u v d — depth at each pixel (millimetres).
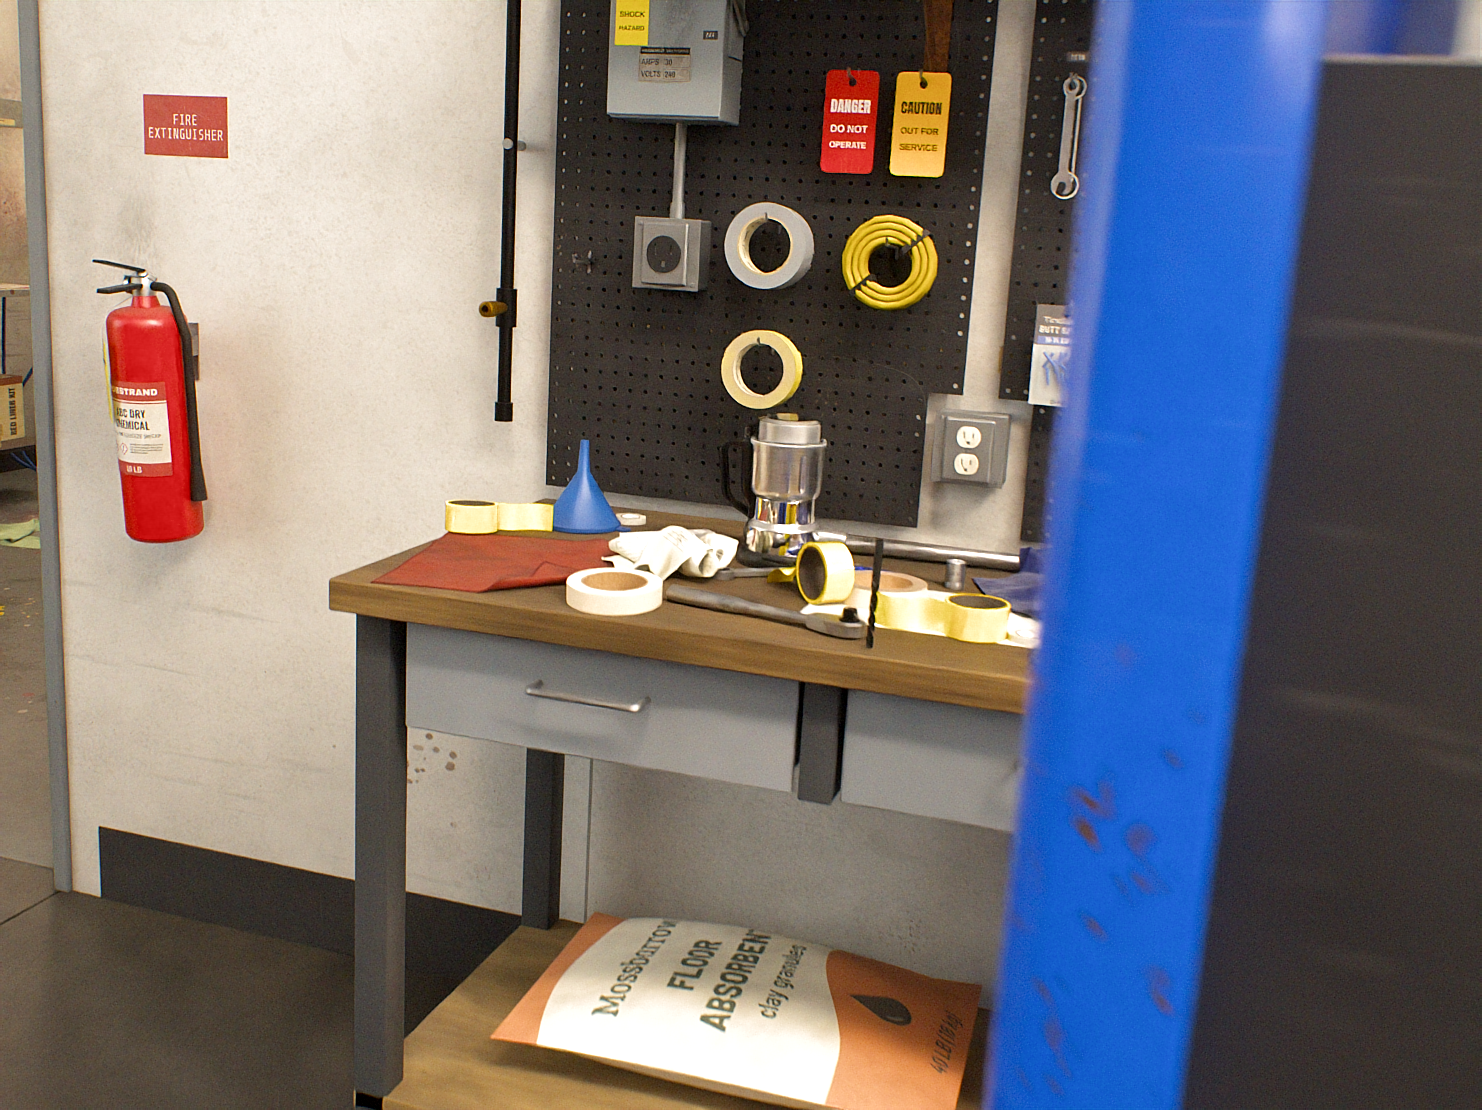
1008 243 2113
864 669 1603
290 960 2682
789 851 2397
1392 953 334
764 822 2401
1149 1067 334
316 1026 2473
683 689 1716
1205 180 296
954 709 1617
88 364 2659
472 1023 2146
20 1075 2291
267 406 2556
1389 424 314
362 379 2487
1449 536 314
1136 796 324
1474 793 322
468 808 2576
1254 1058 348
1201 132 295
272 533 2601
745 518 2316
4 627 4594
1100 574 317
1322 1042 343
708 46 2072
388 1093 1962
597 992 2046
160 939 2731
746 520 2316
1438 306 307
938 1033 2028
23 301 7045
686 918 2479
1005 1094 349
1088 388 312
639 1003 2010
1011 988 345
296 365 2523
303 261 2481
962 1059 2000
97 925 2770
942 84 2045
